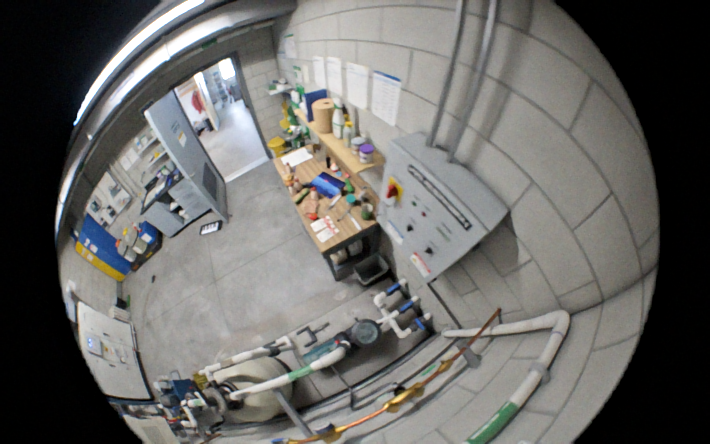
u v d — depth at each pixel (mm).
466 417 323
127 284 1672
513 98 298
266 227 2385
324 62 965
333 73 967
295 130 2082
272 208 2544
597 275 204
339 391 1348
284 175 1620
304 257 2180
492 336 741
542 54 126
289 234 2333
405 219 832
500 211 493
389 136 902
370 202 1455
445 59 393
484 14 159
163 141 1013
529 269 492
